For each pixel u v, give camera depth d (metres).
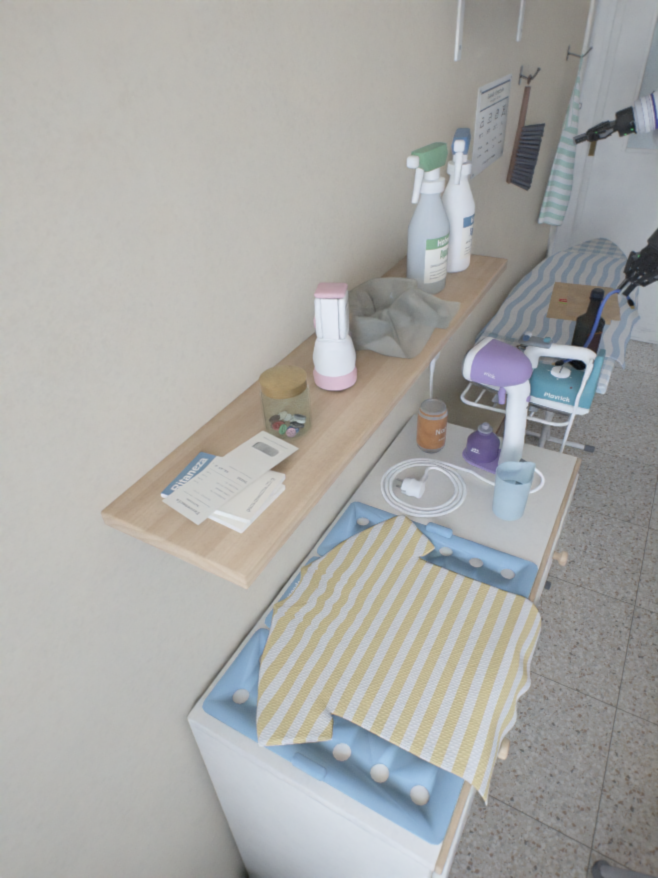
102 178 0.513
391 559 1.073
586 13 2.014
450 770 0.779
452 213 1.019
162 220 0.586
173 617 0.788
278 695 0.874
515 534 1.121
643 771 1.559
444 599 0.997
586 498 2.388
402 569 1.053
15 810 0.624
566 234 3.301
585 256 2.143
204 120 0.600
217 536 0.579
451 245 1.052
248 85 0.643
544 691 1.747
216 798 1.062
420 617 0.971
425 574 1.042
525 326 1.730
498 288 1.949
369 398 0.763
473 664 0.893
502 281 1.973
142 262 0.577
